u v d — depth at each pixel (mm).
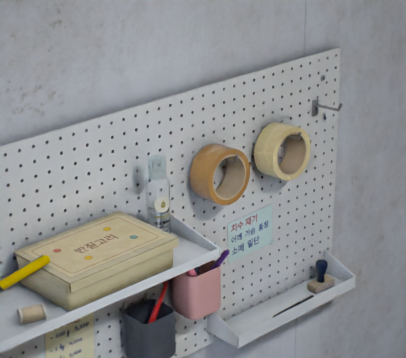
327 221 2164
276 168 1902
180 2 1737
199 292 1841
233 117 1877
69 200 1670
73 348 1769
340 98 2108
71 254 1589
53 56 1592
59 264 1559
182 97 1776
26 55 1557
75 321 1754
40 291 1576
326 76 2025
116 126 1693
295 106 1987
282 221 2061
